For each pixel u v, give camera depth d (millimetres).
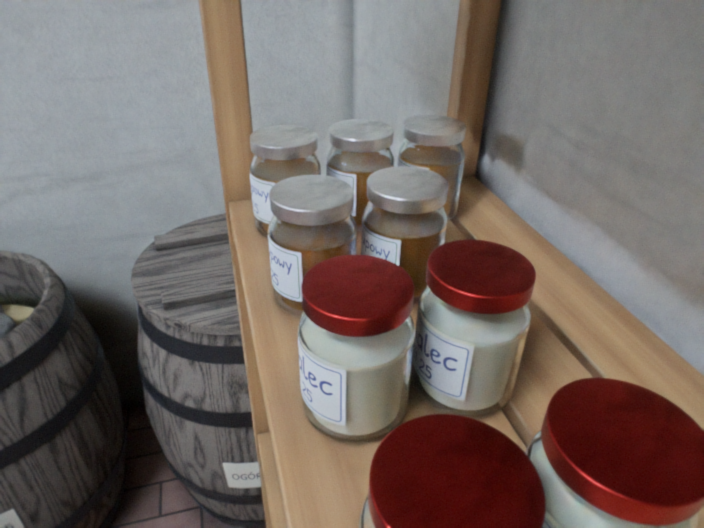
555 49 552
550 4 550
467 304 320
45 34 1072
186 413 1044
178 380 1021
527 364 418
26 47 1075
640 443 227
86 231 1309
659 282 461
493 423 368
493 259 349
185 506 1360
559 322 463
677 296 444
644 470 216
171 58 1158
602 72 492
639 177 466
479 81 659
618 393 251
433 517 197
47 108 1143
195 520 1329
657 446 226
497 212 637
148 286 1036
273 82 1244
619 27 465
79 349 1084
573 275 525
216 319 954
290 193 429
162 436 1143
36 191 1227
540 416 374
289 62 1230
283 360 417
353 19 1216
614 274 513
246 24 1163
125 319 1470
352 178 556
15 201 1226
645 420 238
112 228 1323
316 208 407
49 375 999
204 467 1115
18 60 1083
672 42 416
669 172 435
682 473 215
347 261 345
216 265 1102
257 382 823
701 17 390
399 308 304
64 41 1087
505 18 631
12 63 1083
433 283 335
